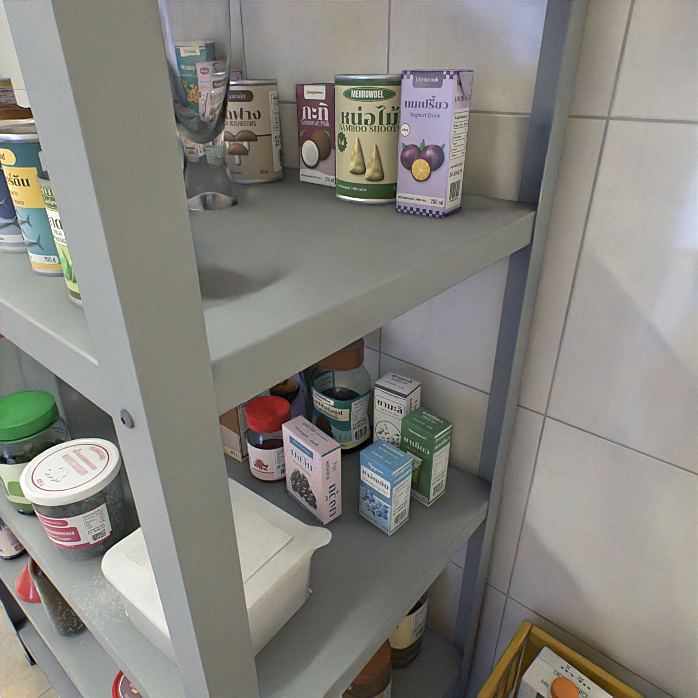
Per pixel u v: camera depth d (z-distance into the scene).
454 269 0.408
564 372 0.596
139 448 0.244
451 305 0.663
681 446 0.541
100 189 0.181
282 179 0.651
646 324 0.520
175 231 0.209
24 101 1.244
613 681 0.659
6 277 0.351
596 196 0.507
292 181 0.639
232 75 0.650
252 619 0.462
